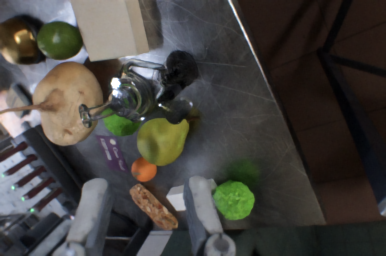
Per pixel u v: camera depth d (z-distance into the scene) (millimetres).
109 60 329
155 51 293
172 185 414
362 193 1281
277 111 268
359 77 1009
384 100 1011
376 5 858
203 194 105
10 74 508
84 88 304
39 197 3397
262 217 365
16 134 645
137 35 269
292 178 306
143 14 274
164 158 293
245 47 247
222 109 296
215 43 258
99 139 430
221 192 315
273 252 740
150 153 290
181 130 305
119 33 269
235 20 237
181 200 385
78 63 322
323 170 1311
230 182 327
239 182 330
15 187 517
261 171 320
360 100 1054
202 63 276
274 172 313
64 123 303
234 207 302
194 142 342
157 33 279
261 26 1073
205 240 87
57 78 293
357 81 1021
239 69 262
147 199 438
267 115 276
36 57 369
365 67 870
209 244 84
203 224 92
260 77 257
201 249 90
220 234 88
